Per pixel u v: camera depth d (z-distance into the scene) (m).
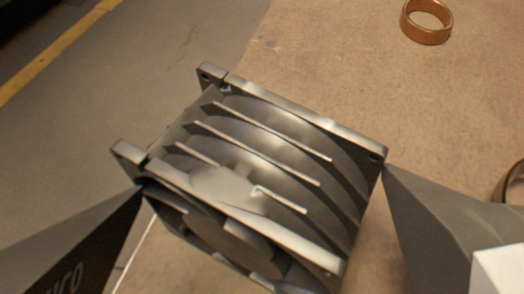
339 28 0.265
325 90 0.219
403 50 0.259
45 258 0.064
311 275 0.113
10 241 0.773
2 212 0.809
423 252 0.086
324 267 0.086
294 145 0.110
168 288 0.135
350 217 0.107
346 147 0.117
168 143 0.106
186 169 0.099
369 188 0.129
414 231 0.092
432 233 0.082
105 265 0.081
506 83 0.253
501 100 0.240
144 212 0.859
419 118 0.216
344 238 0.113
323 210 0.106
